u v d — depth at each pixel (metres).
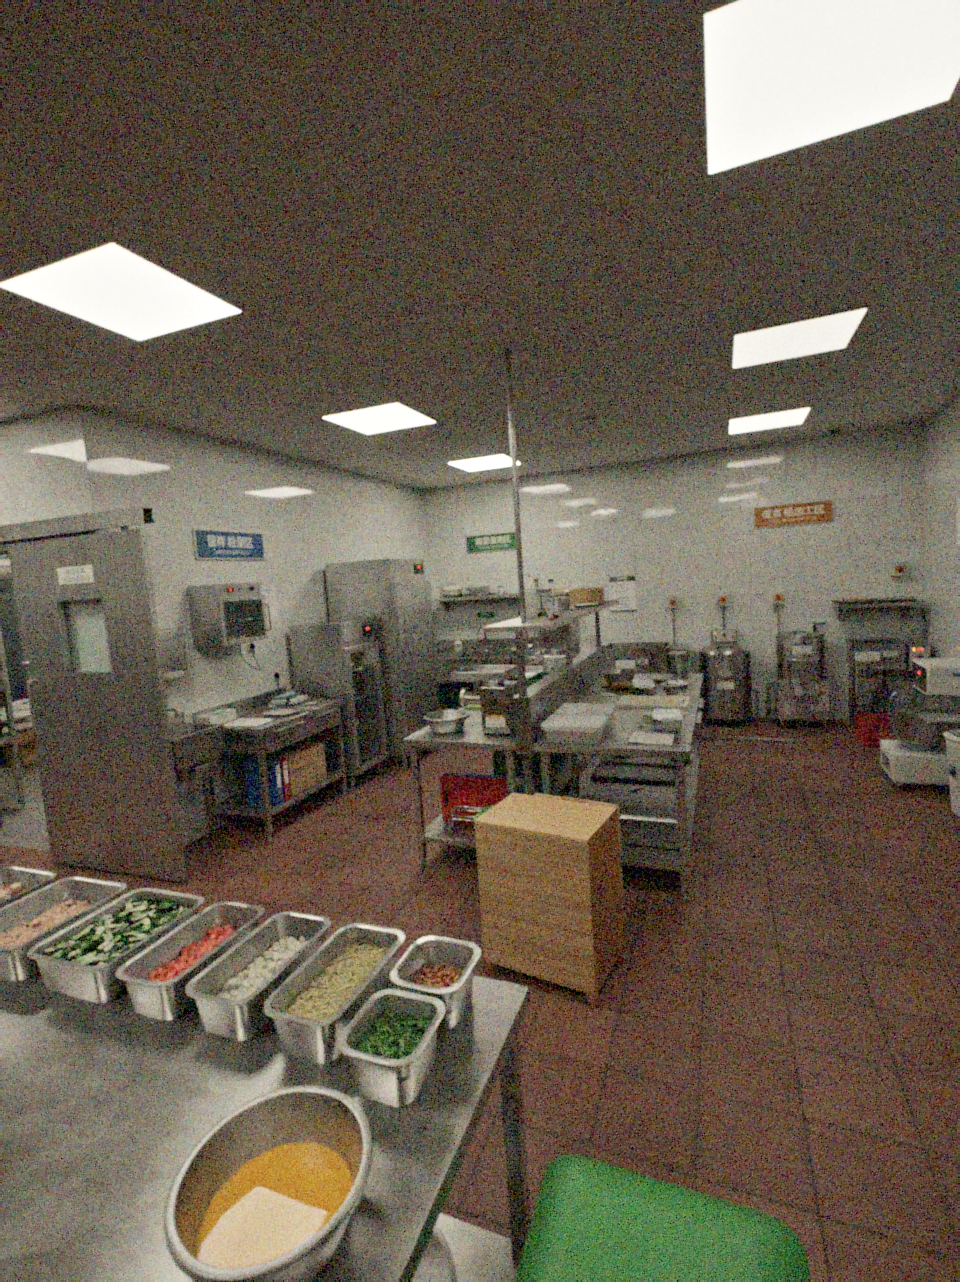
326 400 3.913
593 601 4.880
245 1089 1.160
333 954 1.438
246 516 4.952
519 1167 1.369
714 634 6.756
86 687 3.858
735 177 1.949
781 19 1.394
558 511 7.309
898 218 2.268
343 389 3.719
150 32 1.330
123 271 2.236
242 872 3.840
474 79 1.499
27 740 7.102
